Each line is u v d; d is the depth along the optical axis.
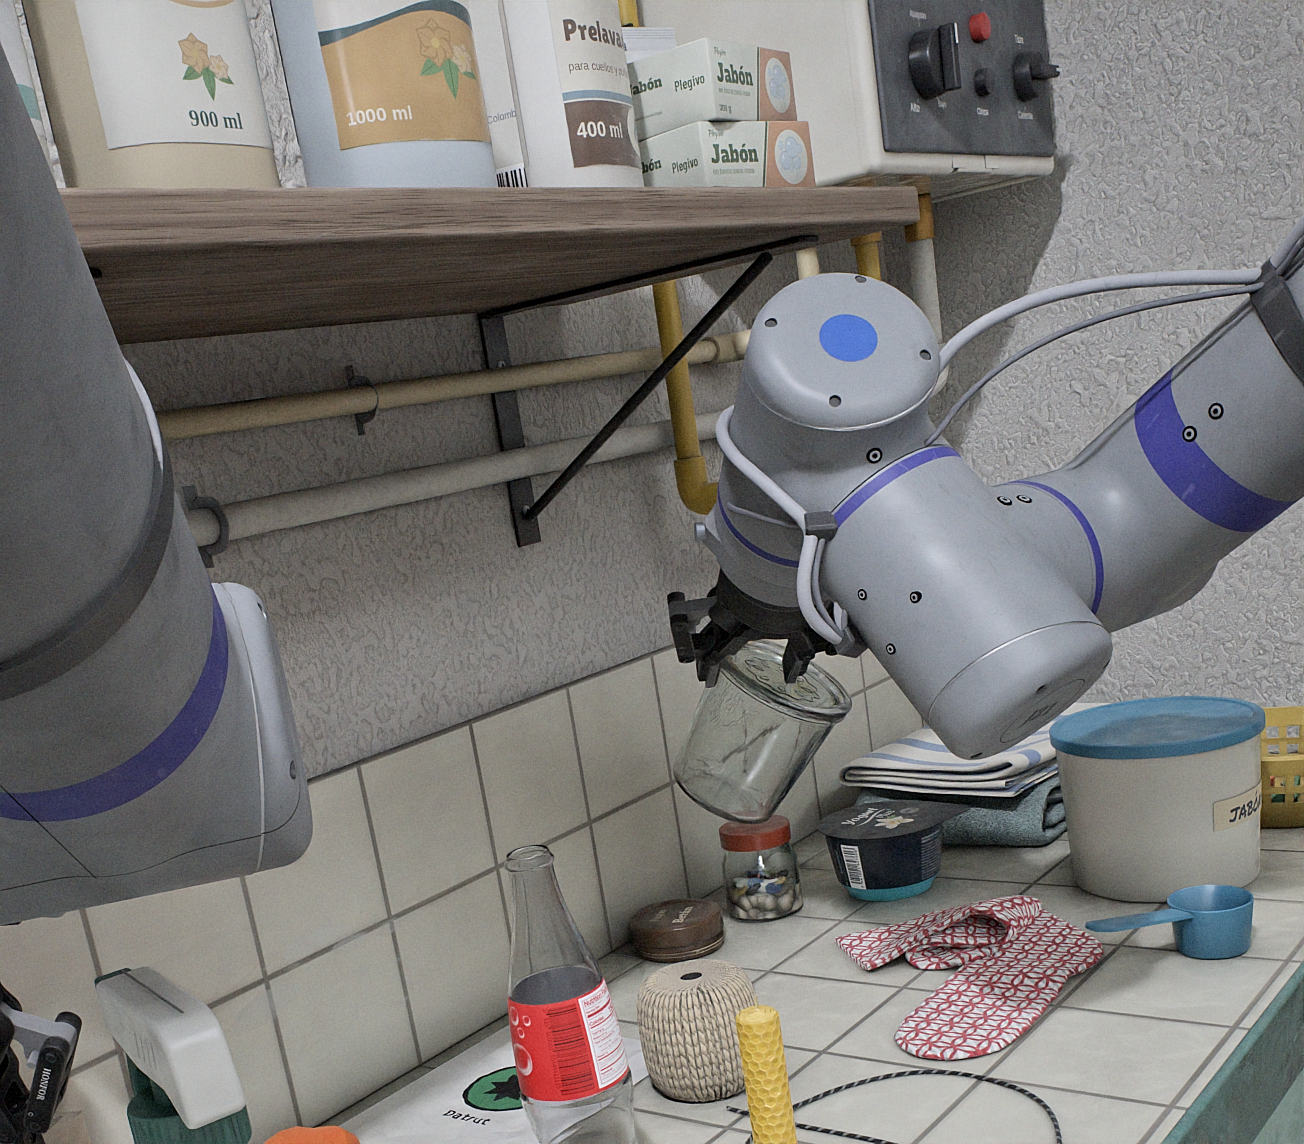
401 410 1.049
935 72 1.136
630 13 1.135
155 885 0.507
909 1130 0.866
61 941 0.855
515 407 1.127
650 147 0.883
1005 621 0.762
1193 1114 0.829
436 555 1.080
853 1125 0.883
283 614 0.979
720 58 0.858
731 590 0.979
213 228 0.569
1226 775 1.103
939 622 0.774
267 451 0.964
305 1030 0.992
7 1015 0.701
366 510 1.002
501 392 1.115
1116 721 1.181
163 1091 0.599
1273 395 0.753
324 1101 1.006
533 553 1.158
